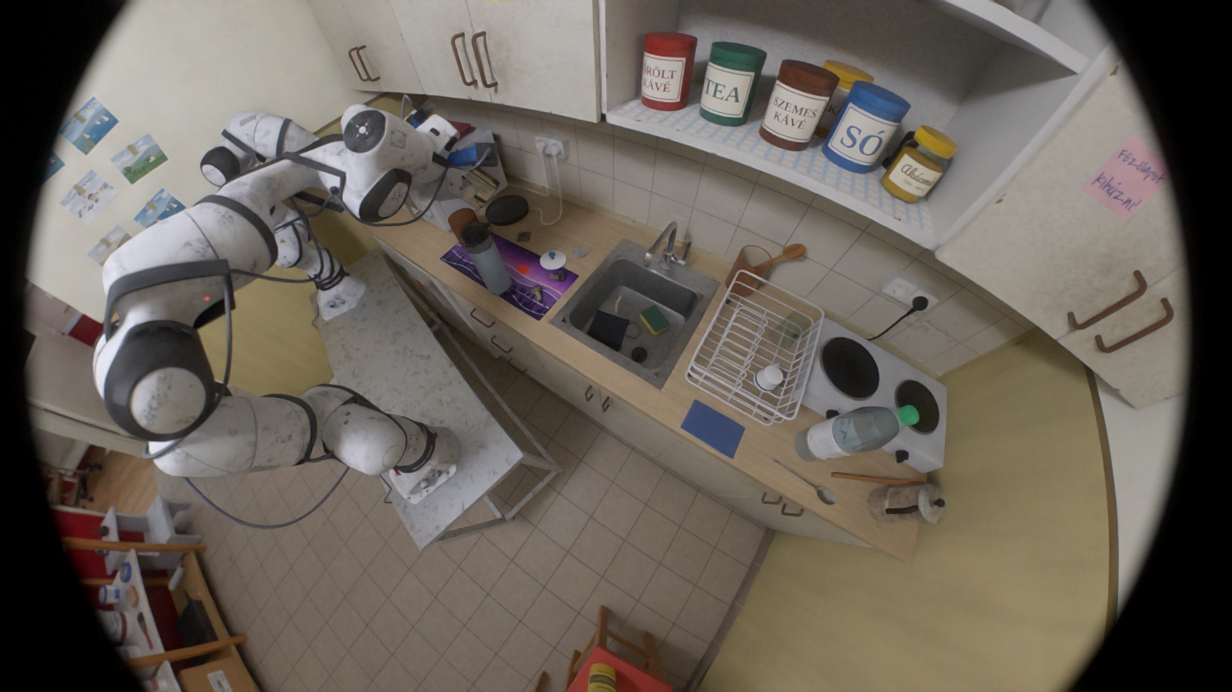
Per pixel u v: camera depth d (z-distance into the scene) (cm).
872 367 67.7
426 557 122.3
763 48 45.6
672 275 94.5
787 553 102.0
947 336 62.7
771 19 40.7
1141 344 14.8
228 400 26.2
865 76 35.4
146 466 126.6
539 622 109.6
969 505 45.4
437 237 108.1
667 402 74.0
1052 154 15.4
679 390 75.5
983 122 25.5
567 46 40.0
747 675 73.3
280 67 61.2
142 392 13.2
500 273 84.2
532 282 94.6
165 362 15.3
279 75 62.3
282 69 62.1
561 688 94.6
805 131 38.6
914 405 61.9
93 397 98.3
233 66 49.6
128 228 42.5
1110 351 17.4
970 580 35.6
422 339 94.1
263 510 125.7
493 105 96.6
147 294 15.0
